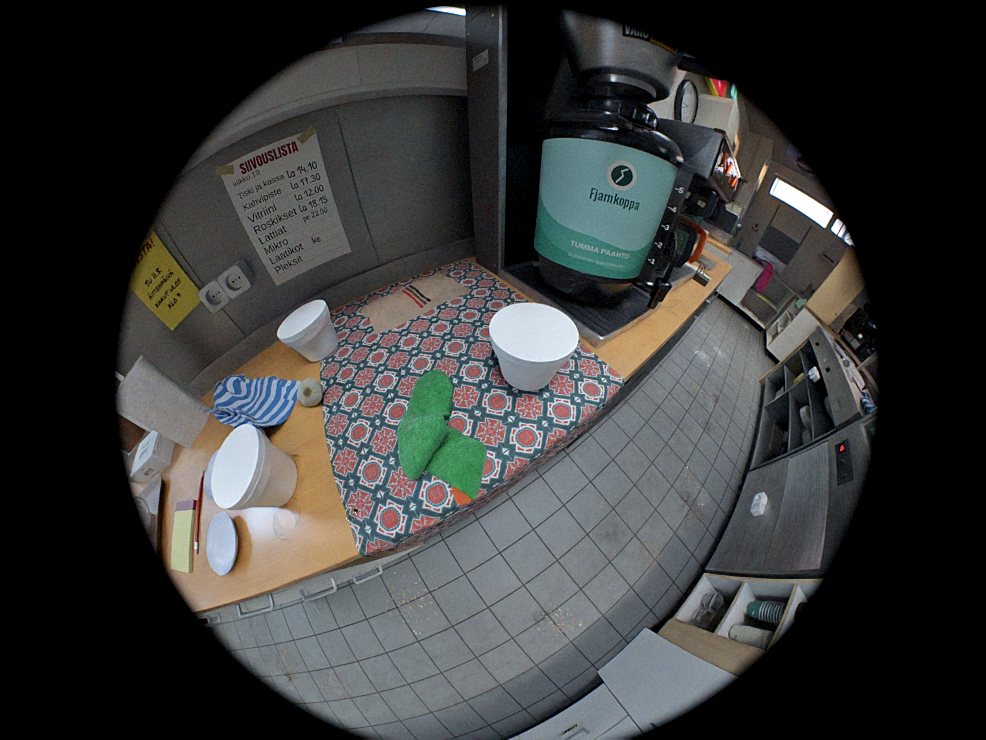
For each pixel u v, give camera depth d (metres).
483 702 0.342
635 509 0.901
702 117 0.353
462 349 0.359
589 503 0.945
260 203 0.193
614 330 0.354
